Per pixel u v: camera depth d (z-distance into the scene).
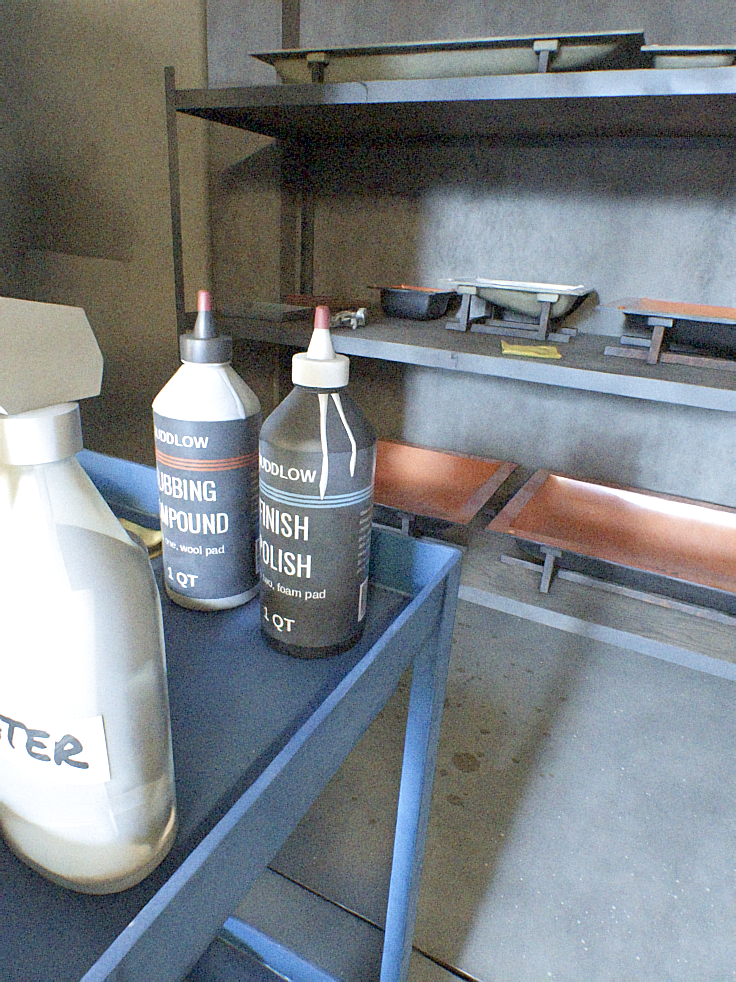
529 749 1.532
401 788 0.669
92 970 0.223
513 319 2.444
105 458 0.714
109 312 2.396
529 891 1.192
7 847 0.325
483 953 1.082
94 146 2.184
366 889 1.177
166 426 0.481
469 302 2.056
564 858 1.261
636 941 1.115
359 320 2.054
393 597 0.577
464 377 2.605
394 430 2.828
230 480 0.498
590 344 2.027
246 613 0.539
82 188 2.180
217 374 0.486
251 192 2.627
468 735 1.564
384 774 1.434
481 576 2.008
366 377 2.809
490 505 2.558
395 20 2.302
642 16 1.975
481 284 2.012
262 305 2.282
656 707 1.701
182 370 0.489
